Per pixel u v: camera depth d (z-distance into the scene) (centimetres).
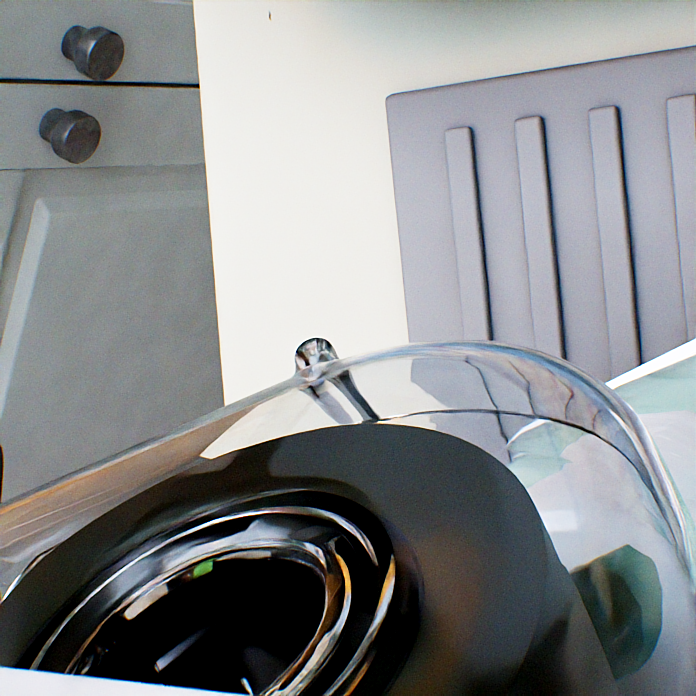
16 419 104.8
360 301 35.1
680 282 30.5
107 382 110.9
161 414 117.7
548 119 31.6
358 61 34.5
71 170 99.7
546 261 31.8
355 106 34.6
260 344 36.8
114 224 104.3
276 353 36.6
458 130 32.6
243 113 36.4
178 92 103.7
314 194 35.5
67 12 92.7
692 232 30.0
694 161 29.8
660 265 30.7
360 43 34.4
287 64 35.5
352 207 35.0
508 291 32.6
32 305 101.3
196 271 113.6
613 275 31.0
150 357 113.6
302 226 35.8
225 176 36.8
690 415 23.6
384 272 34.7
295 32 35.3
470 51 32.9
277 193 36.1
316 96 35.2
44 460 109.0
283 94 35.7
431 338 33.7
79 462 112.2
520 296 32.4
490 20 32.6
